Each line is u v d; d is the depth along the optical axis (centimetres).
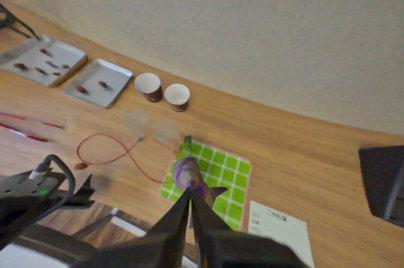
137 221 101.9
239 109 45.4
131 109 43.6
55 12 50.6
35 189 20.7
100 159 37.0
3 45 49.5
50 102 43.1
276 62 32.9
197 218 7.1
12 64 46.8
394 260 32.6
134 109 43.7
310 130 43.1
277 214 33.5
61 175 22.6
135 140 39.5
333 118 43.5
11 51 46.7
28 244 29.7
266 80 38.0
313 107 41.7
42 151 37.5
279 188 35.9
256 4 25.8
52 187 21.4
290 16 25.9
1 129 39.4
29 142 38.3
